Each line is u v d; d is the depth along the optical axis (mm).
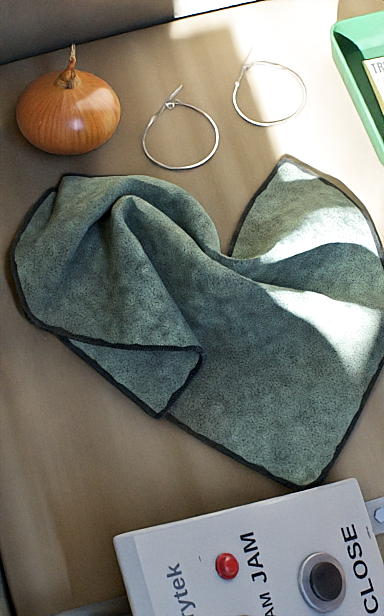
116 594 567
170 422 603
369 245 638
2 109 681
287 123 674
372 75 681
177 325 588
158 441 599
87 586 569
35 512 584
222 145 668
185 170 662
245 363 611
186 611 456
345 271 632
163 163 664
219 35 700
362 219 640
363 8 709
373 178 659
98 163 665
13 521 582
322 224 618
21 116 622
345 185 657
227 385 607
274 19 705
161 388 603
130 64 692
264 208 646
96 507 585
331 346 610
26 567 573
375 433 599
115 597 567
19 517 583
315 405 602
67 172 662
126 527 581
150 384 604
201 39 699
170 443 598
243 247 635
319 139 669
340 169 661
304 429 597
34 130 616
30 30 672
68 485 590
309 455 591
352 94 662
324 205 629
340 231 627
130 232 591
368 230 640
